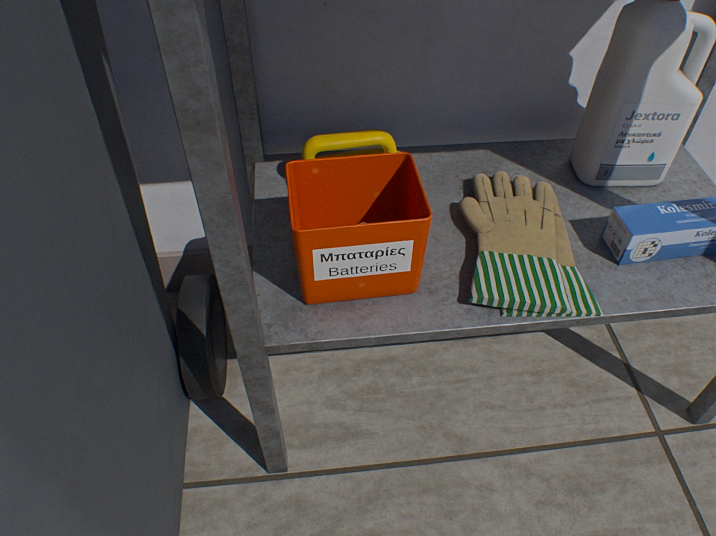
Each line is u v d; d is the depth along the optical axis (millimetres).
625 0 792
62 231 429
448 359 1020
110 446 519
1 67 337
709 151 1021
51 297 404
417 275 678
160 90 814
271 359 1013
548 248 735
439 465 887
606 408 957
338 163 682
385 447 906
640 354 1032
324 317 680
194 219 1000
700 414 916
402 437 918
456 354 1027
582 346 1042
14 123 354
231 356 1016
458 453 901
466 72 851
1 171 336
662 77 719
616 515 836
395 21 780
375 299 700
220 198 468
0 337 327
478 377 995
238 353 630
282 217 796
